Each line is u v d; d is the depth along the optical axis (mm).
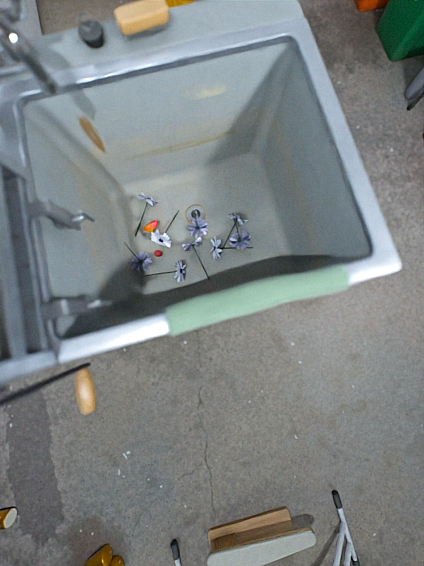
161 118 500
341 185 389
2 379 241
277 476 1076
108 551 1008
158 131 530
